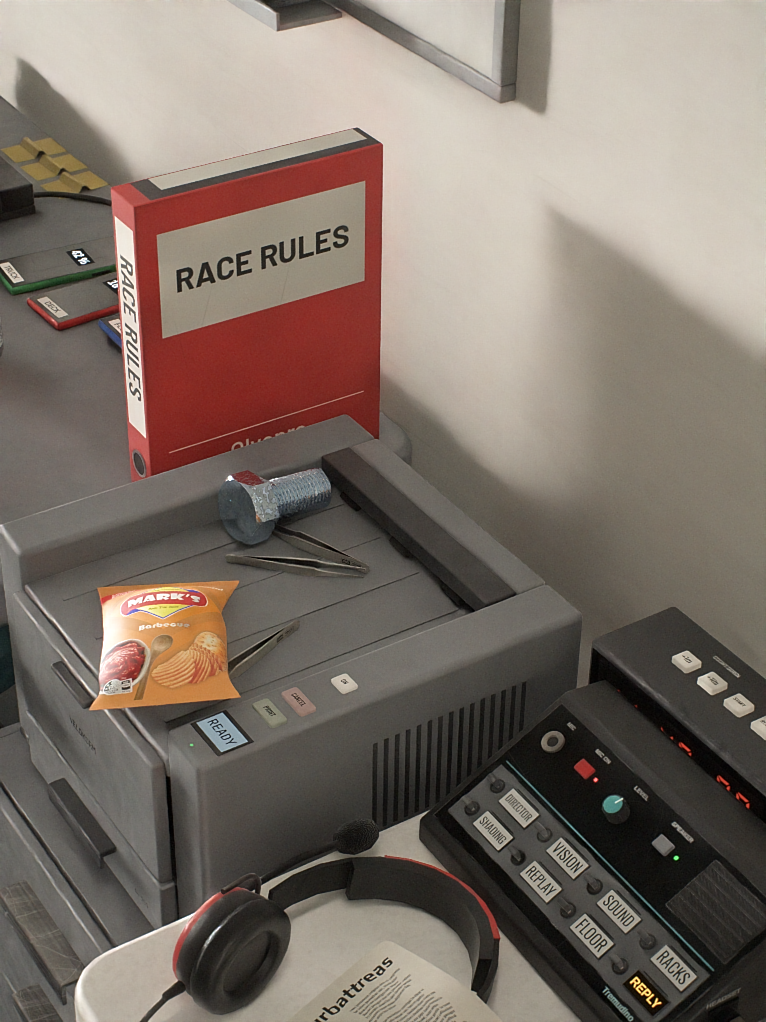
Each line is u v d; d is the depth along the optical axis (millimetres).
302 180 1749
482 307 1854
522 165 1728
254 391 1837
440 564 1627
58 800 1645
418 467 2054
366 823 1454
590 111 1622
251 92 2121
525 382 1829
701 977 1308
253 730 1449
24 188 2330
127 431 1963
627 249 1635
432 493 1709
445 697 1527
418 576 1660
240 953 1322
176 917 1561
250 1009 1354
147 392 1769
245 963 1334
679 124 1530
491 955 1351
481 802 1461
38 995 1781
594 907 1371
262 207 1740
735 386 1568
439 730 1541
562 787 1442
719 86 1477
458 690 1531
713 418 1604
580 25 1599
